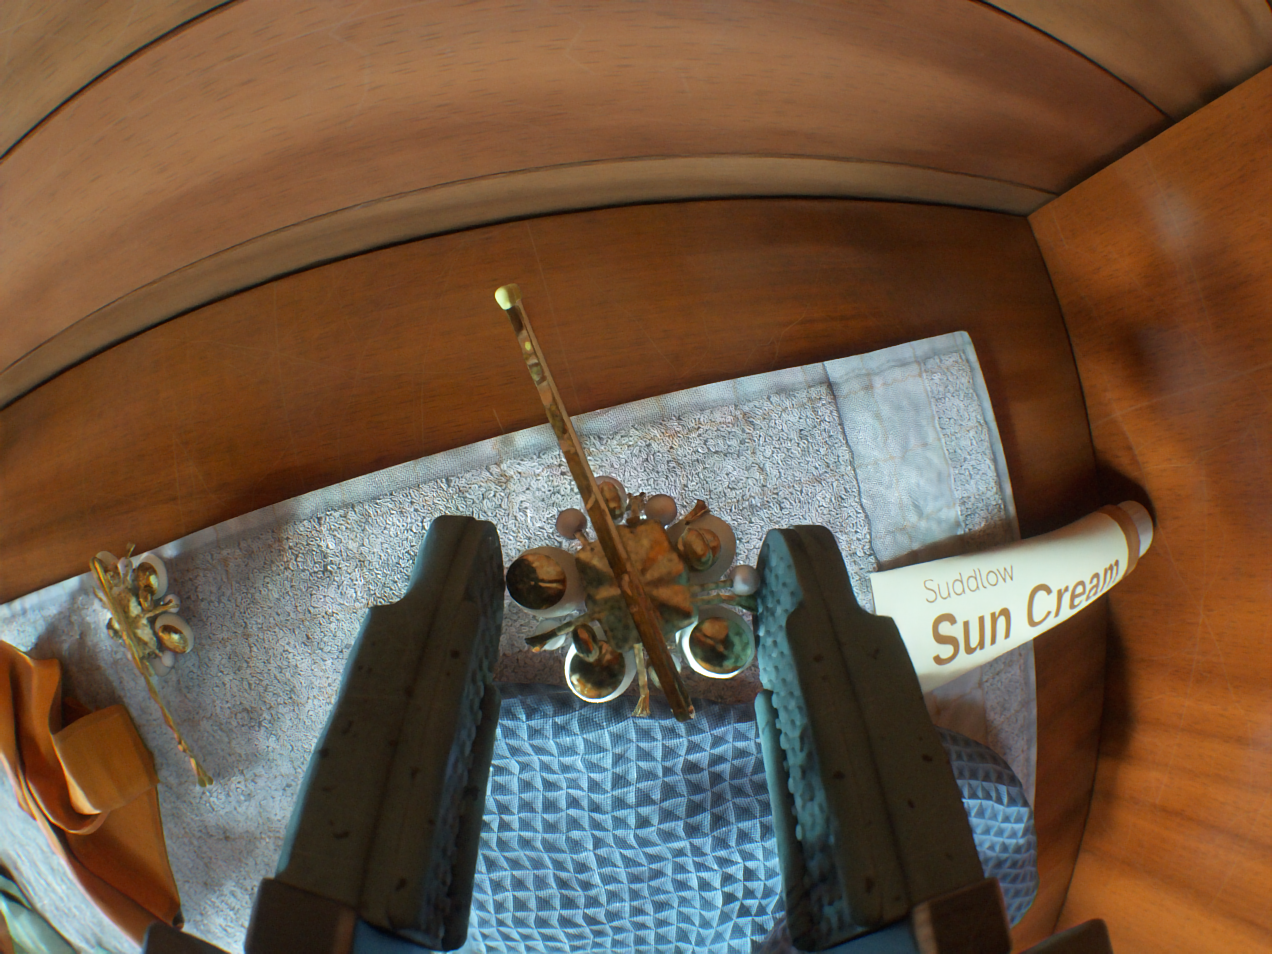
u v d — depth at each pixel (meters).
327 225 0.142
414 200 0.145
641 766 0.144
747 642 0.099
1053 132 0.130
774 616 0.093
